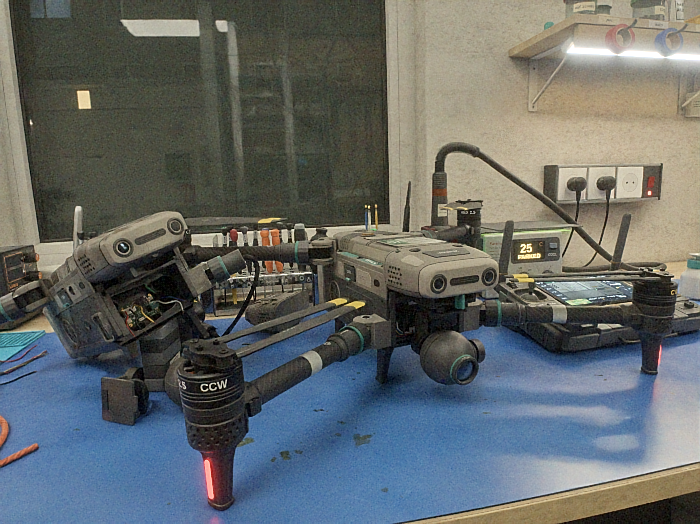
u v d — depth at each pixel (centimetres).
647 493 36.7
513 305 57.4
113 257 45.3
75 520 33.8
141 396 49.4
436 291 45.7
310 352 44.2
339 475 38.8
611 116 116.8
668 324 53.0
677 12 93.6
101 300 49.7
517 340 69.8
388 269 50.2
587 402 49.5
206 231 111.4
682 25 89.0
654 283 53.4
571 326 61.5
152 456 42.3
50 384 59.0
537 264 95.4
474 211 85.9
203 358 32.5
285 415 49.5
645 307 53.5
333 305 45.9
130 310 55.3
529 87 110.6
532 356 63.3
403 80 112.5
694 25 89.5
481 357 51.9
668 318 52.8
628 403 48.8
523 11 107.5
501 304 57.8
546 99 112.5
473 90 108.6
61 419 49.6
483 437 43.7
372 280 54.4
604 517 128.8
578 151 116.7
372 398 52.8
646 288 53.1
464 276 47.0
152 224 49.0
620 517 128.4
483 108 109.8
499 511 34.0
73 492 37.2
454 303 48.6
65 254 104.7
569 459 39.5
